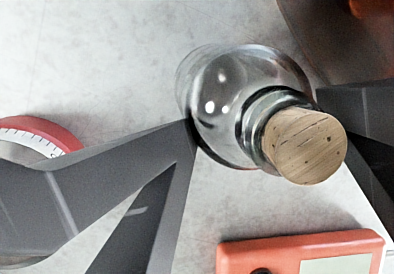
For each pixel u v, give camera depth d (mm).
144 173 61
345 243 179
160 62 147
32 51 137
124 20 140
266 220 183
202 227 177
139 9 139
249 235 184
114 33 141
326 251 175
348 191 187
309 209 186
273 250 172
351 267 181
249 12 148
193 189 169
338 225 193
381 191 56
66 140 137
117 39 141
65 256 168
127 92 149
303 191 181
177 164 77
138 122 154
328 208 188
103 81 146
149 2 139
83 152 56
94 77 144
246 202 177
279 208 182
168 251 65
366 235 185
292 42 155
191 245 179
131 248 61
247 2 146
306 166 59
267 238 182
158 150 69
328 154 59
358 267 182
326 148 59
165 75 150
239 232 182
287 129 56
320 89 78
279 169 58
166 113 155
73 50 140
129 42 143
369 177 60
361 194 189
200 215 174
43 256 127
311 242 178
